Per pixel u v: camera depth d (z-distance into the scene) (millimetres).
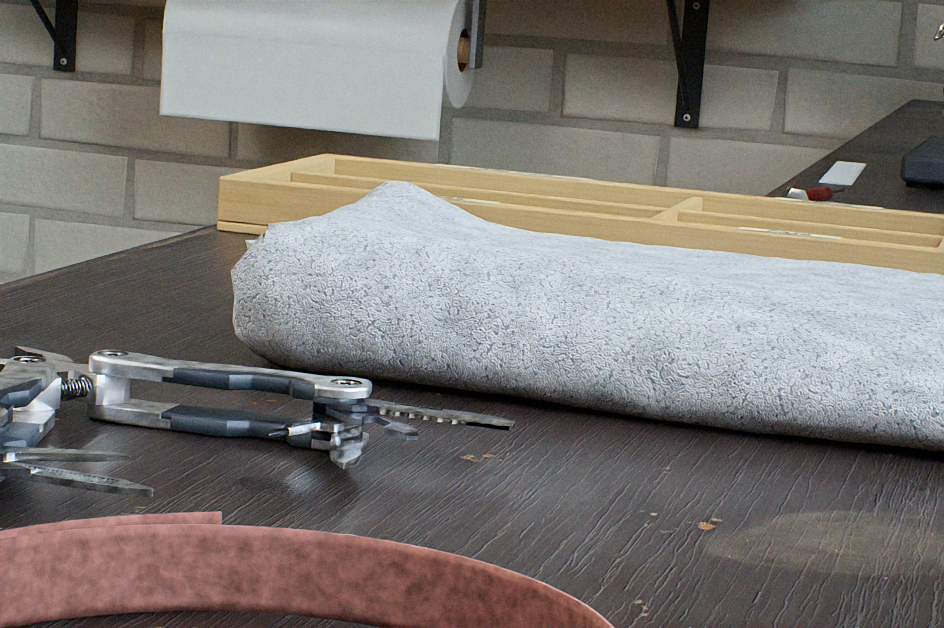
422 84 2102
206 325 696
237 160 2381
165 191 2404
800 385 581
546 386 602
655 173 2271
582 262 625
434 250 622
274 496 496
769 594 447
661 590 445
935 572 472
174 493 492
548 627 384
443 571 400
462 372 607
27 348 586
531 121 2295
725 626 424
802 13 2208
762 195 2244
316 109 2131
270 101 2141
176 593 407
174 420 549
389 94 2111
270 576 409
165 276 784
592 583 446
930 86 2189
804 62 2218
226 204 903
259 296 622
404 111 2109
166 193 2404
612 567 459
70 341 655
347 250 621
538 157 2295
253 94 2145
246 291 625
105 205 2424
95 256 2434
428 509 494
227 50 2145
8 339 651
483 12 2138
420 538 470
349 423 534
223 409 559
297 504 490
